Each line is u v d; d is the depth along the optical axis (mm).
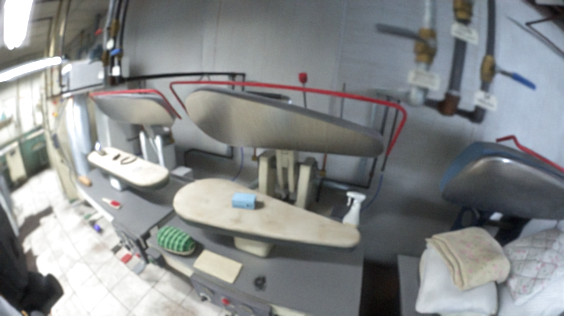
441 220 1588
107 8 1361
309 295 777
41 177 1796
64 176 1533
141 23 1513
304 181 1221
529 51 837
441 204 1537
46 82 928
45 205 1364
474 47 1023
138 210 1035
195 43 1503
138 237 872
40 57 1209
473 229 667
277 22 1311
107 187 1146
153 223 977
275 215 945
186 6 1366
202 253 874
